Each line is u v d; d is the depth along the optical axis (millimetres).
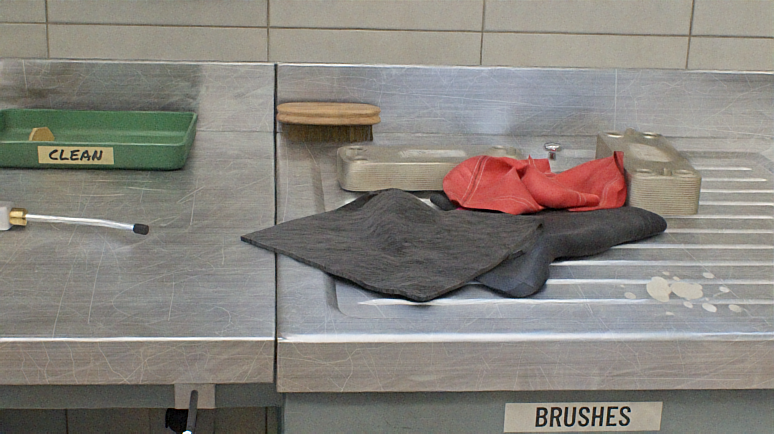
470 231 1072
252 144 1376
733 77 1462
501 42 1441
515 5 1429
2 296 915
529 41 1444
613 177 1210
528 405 915
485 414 915
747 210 1219
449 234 1063
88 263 990
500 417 916
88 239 1046
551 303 958
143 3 1391
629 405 922
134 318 884
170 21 1400
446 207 1154
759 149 1437
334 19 1416
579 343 880
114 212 1121
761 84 1468
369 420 908
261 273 981
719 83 1463
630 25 1448
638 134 1338
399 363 873
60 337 847
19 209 1060
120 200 1157
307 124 1380
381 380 876
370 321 895
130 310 898
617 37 1451
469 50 1441
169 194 1181
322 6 1410
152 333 859
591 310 948
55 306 900
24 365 848
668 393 923
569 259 1060
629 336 884
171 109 1415
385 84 1428
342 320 895
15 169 1246
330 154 1370
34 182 1204
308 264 1004
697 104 1469
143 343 851
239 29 1410
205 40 1410
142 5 1392
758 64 1477
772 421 938
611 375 890
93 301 912
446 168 1234
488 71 1434
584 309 949
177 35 1406
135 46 1405
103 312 892
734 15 1456
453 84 1435
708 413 931
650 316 940
